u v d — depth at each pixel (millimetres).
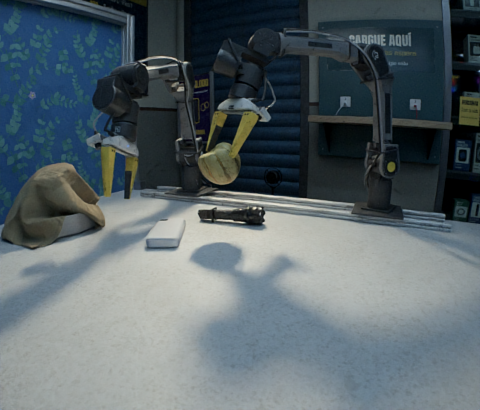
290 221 779
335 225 742
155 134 2016
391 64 1455
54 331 329
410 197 1635
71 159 975
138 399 243
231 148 615
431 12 1296
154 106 1962
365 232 686
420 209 1623
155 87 1938
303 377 273
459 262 501
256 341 331
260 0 1718
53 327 336
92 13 885
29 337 310
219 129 692
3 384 231
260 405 241
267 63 624
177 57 2073
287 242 635
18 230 632
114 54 1059
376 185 753
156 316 377
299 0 1599
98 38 973
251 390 259
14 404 211
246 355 308
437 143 1457
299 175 1912
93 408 226
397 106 1506
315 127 1786
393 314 366
